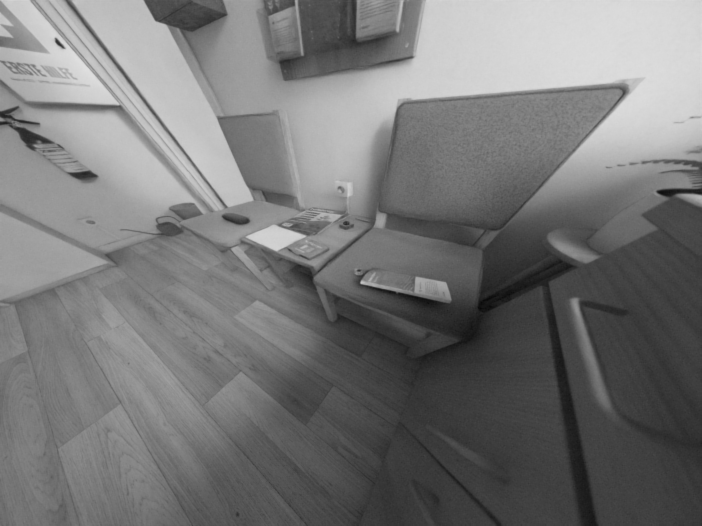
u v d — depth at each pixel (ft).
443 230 2.300
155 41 3.346
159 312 3.011
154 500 1.473
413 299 1.356
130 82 3.630
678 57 0.888
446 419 1.007
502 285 1.696
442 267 1.638
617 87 0.928
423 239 2.067
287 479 1.544
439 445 0.934
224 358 2.376
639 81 0.896
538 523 0.432
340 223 2.492
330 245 2.034
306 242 1.987
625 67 0.967
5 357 2.459
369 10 1.131
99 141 3.684
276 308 3.018
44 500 1.486
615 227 1.040
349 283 1.528
